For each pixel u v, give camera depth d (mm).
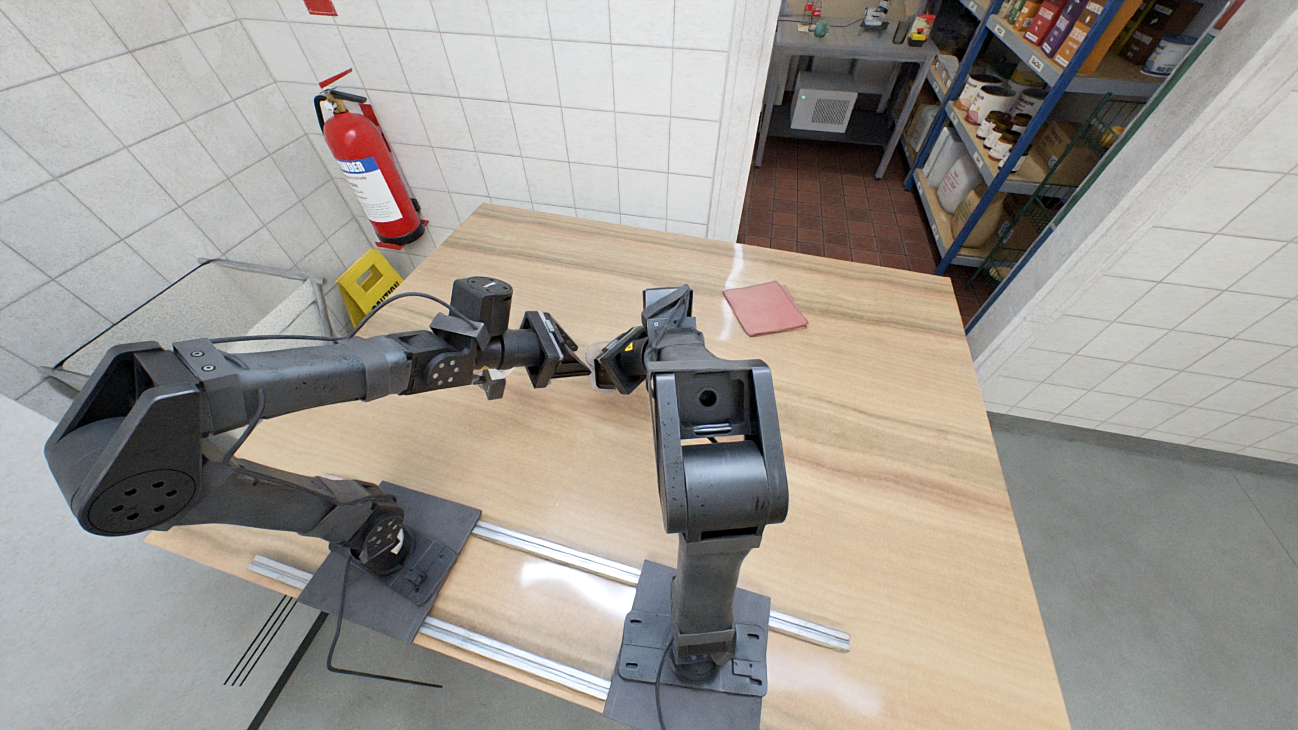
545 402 853
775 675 571
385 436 803
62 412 969
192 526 696
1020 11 2006
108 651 771
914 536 687
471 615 615
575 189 1336
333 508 487
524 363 623
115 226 1001
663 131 1146
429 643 594
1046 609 1311
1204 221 1023
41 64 859
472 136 1279
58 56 878
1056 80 1620
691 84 1048
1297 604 1320
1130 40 1701
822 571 654
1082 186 1411
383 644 1251
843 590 637
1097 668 1216
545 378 637
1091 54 1565
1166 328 1245
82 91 917
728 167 1169
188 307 1101
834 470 760
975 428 816
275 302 1192
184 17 1056
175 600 861
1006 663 580
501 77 1135
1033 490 1555
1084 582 1359
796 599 629
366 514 524
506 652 573
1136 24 1714
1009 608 622
